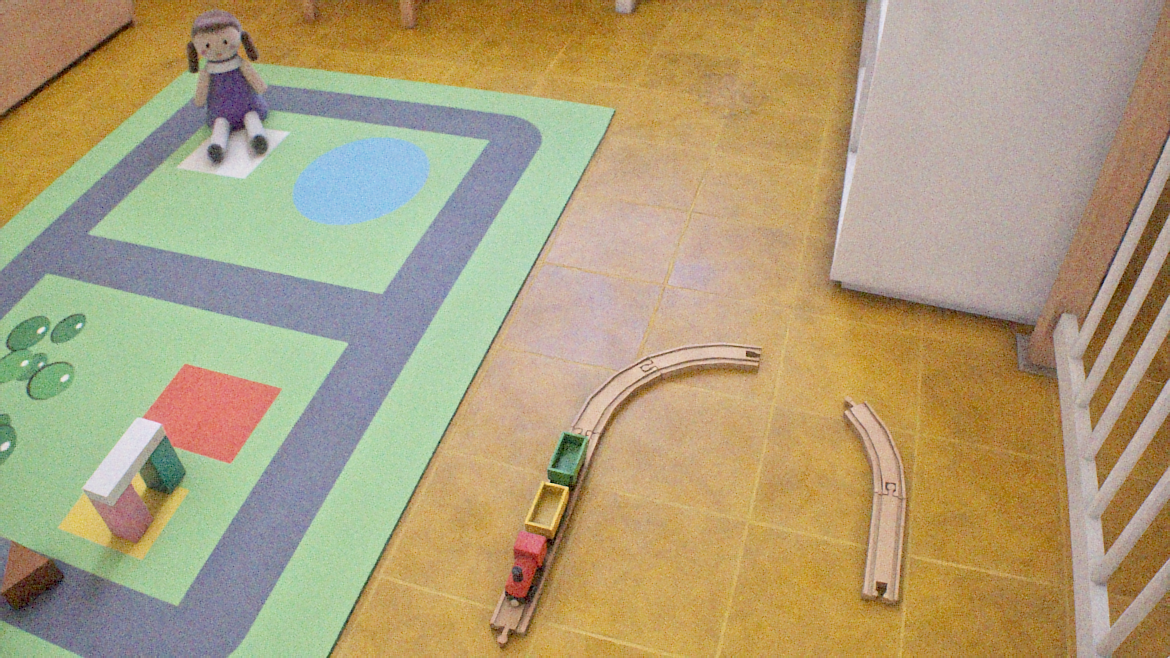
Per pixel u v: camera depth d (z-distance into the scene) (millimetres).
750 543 1082
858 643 982
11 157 1726
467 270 1437
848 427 1212
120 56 2041
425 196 1584
